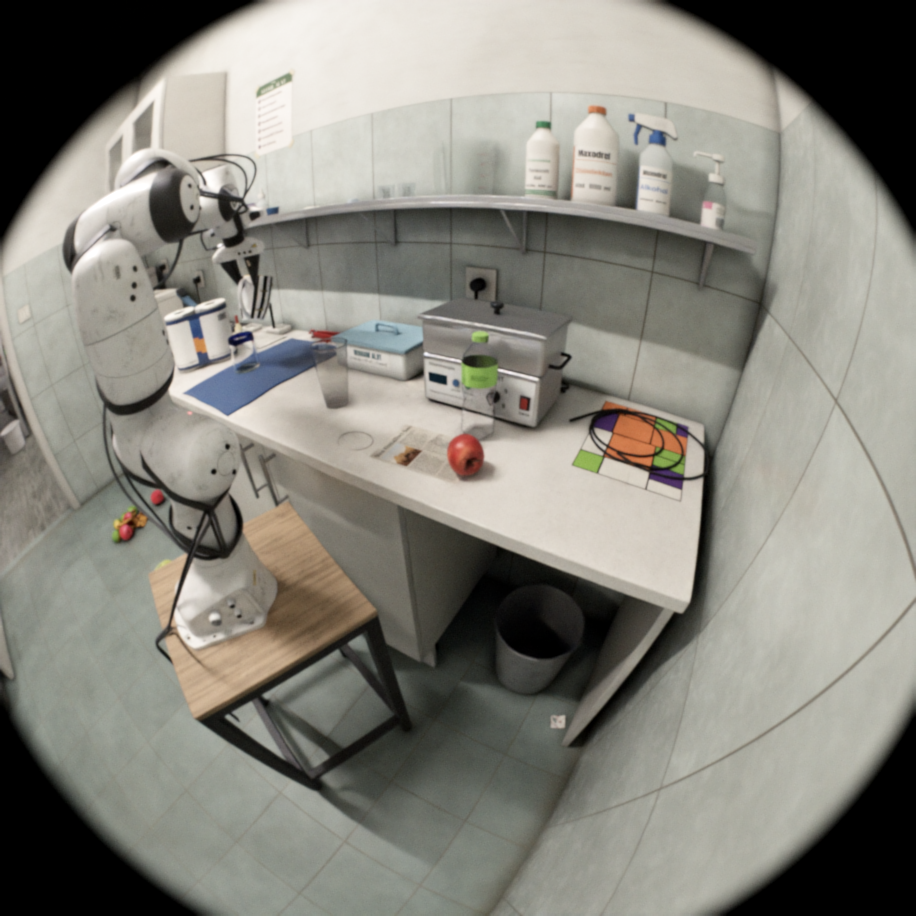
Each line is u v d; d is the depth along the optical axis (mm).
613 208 583
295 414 870
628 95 524
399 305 1117
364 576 996
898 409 159
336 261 1132
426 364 846
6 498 1829
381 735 981
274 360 1140
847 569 195
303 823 817
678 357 813
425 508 648
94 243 278
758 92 359
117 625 1261
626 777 491
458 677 1258
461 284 988
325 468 738
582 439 791
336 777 955
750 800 170
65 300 1379
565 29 464
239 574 596
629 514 619
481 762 1019
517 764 1010
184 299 1424
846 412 248
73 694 937
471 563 1263
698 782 269
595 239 763
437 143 780
